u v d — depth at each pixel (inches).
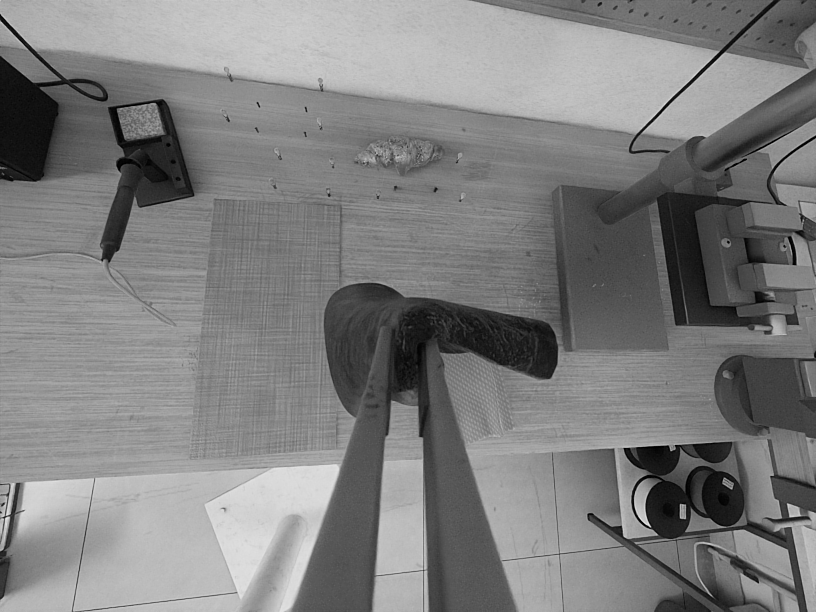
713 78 21.96
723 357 24.24
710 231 14.49
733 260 14.04
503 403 20.50
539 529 52.01
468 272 21.78
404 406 19.45
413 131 23.00
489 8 17.53
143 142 19.10
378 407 2.89
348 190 21.31
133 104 19.21
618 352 22.72
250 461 17.48
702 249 14.81
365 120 22.47
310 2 17.23
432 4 17.33
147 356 17.51
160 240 18.69
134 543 42.42
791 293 14.30
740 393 22.72
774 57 19.64
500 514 51.35
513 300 22.00
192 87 20.68
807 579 26.81
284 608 43.65
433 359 3.50
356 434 2.64
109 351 17.24
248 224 19.66
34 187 18.02
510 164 23.96
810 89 12.10
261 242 19.60
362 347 5.35
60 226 17.90
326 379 18.85
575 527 53.10
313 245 20.14
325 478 47.39
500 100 23.86
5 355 16.39
